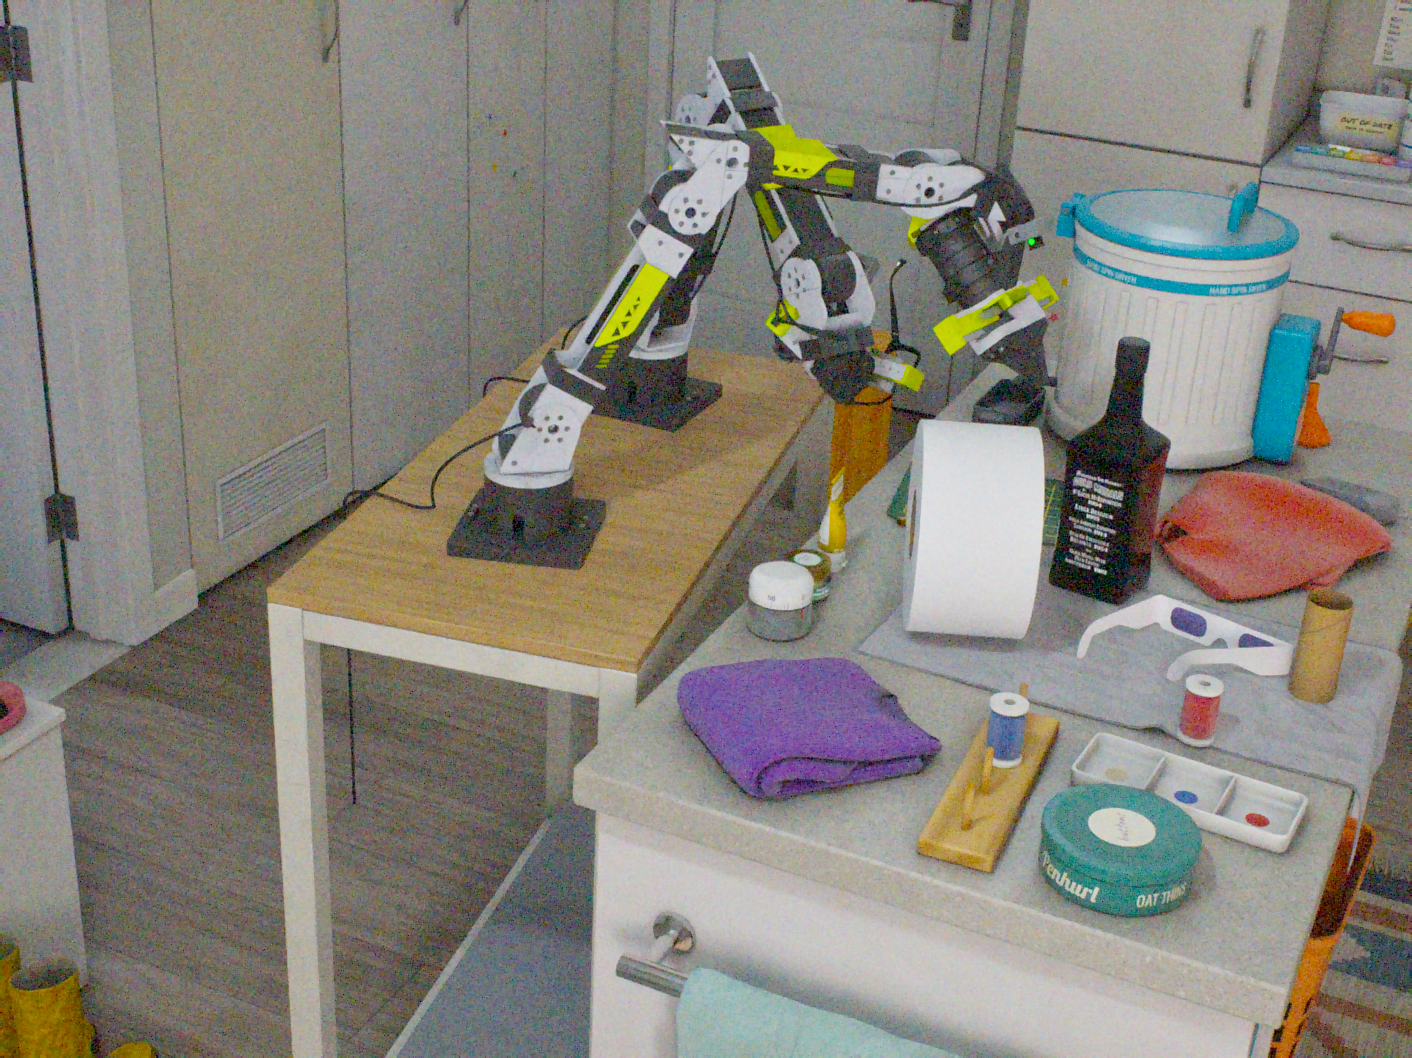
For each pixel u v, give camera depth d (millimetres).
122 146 3289
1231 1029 1479
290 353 3868
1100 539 1946
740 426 2334
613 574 1961
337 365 4030
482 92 4305
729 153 1869
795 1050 1571
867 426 4147
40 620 3610
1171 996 1492
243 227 3639
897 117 4602
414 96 4062
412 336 4271
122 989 2730
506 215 4526
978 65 4454
